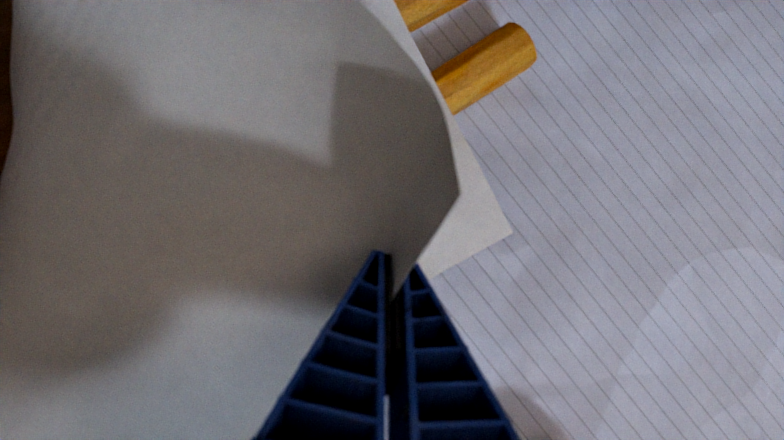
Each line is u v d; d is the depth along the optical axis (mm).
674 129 247
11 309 161
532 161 235
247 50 156
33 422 161
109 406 168
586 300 231
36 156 160
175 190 166
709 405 233
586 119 241
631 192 240
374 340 128
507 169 233
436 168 123
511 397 221
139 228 166
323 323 177
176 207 167
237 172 166
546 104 239
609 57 246
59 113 158
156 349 171
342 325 133
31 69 157
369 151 149
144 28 156
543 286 229
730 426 233
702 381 234
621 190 239
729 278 242
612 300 232
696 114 249
